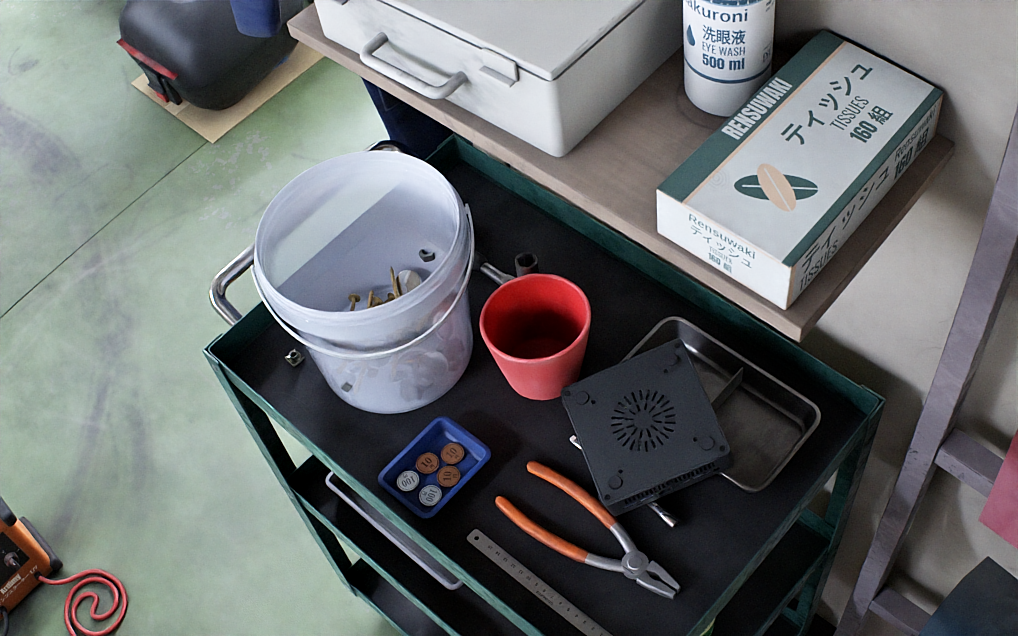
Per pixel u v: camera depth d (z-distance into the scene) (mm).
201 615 1903
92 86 2761
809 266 781
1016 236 787
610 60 879
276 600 1908
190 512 2024
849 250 816
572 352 1113
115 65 2797
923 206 947
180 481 2064
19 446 2147
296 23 1035
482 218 1339
